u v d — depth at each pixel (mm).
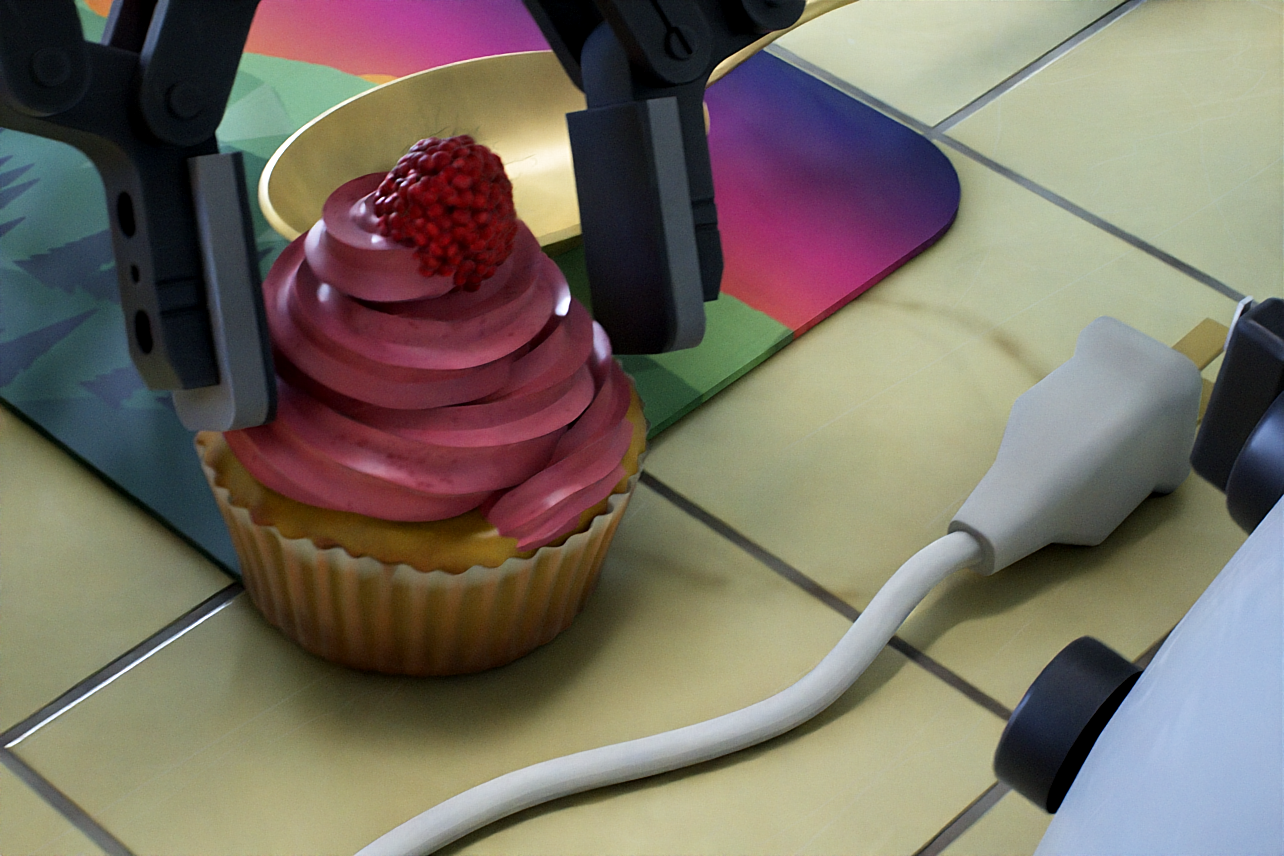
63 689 419
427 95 505
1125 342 448
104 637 428
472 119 509
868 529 452
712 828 404
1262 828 266
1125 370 446
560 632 432
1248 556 287
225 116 525
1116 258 507
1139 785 287
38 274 488
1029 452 438
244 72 536
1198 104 544
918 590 424
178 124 382
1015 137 534
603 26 433
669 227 423
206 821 402
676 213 423
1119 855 288
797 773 413
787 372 480
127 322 398
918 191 516
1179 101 545
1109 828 290
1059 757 322
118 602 433
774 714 414
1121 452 437
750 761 414
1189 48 558
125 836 399
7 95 372
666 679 425
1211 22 566
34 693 419
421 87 504
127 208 395
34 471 454
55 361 471
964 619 437
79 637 427
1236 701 274
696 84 430
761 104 535
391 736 415
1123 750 297
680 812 406
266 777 408
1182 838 278
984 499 435
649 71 421
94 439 457
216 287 386
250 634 429
